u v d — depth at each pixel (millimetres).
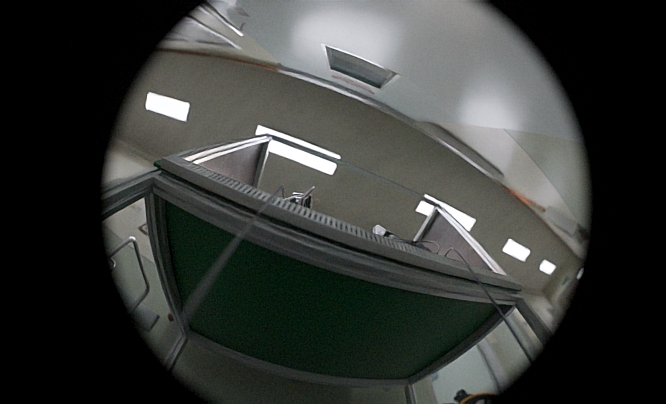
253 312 567
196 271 500
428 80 622
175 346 553
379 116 2349
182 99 2076
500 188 2744
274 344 658
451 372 1855
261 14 459
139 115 2045
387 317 576
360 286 511
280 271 488
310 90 2203
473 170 2626
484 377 1388
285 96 2217
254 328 611
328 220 445
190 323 648
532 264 3591
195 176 370
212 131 2323
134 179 285
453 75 476
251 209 418
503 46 224
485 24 201
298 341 638
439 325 624
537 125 393
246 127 2343
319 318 570
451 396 1579
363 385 801
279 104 2254
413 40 394
